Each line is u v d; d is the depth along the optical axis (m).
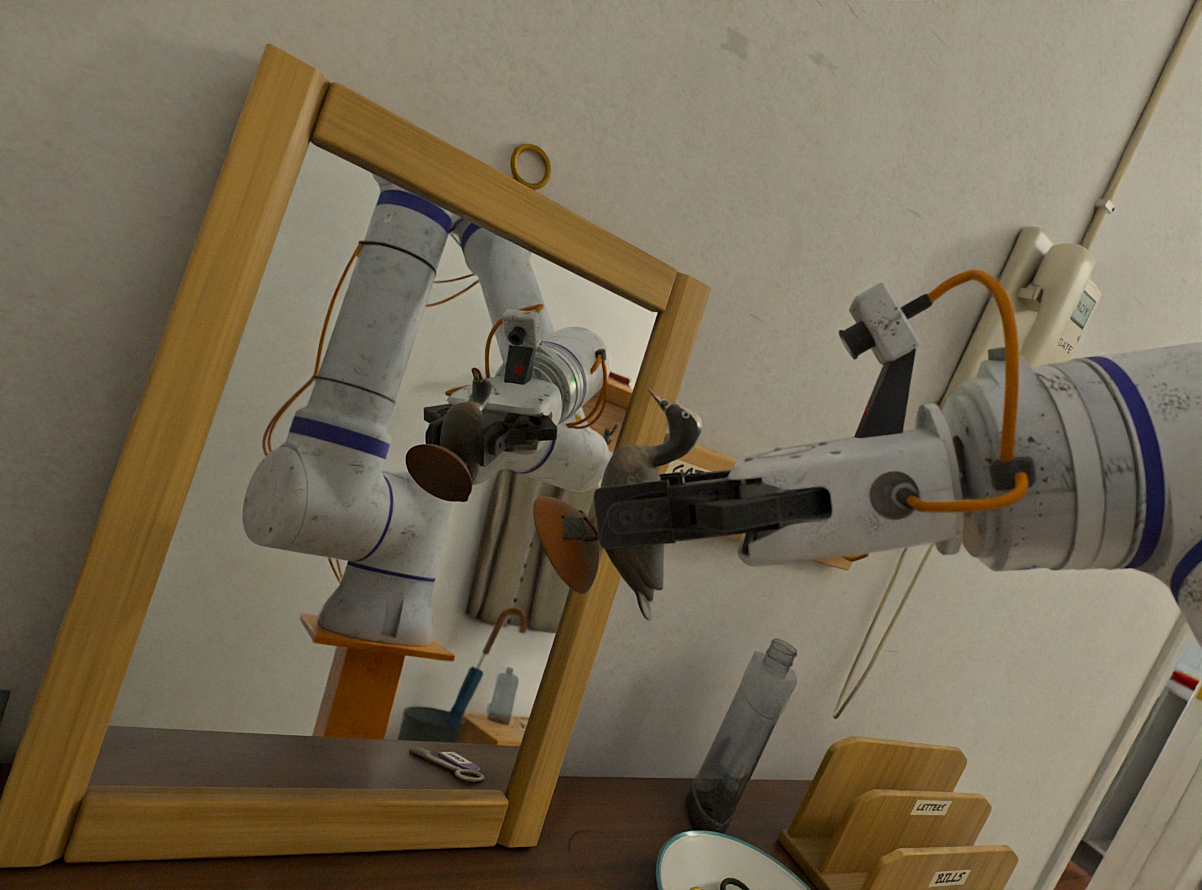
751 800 0.732
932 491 0.300
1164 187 0.859
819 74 0.572
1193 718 1.942
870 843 0.656
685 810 0.665
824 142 0.595
